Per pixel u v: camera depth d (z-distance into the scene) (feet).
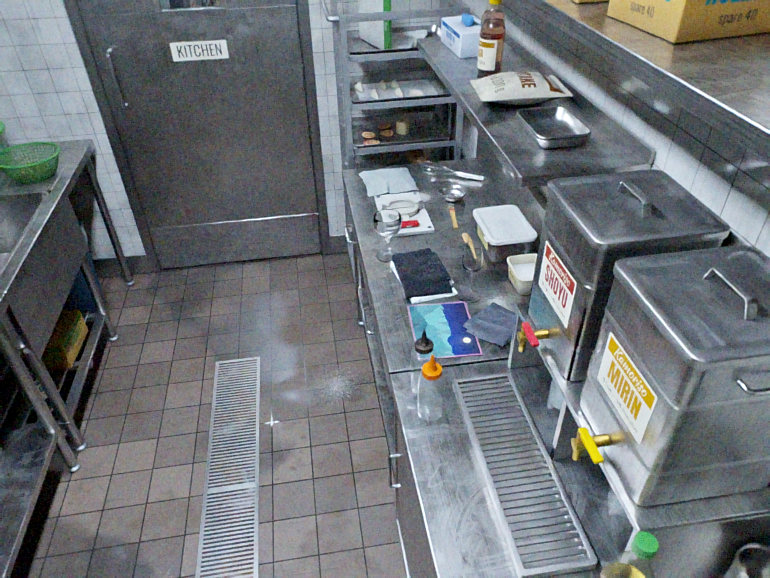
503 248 6.290
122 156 9.461
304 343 9.221
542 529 3.830
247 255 10.941
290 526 6.783
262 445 7.692
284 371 8.747
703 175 3.775
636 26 2.970
